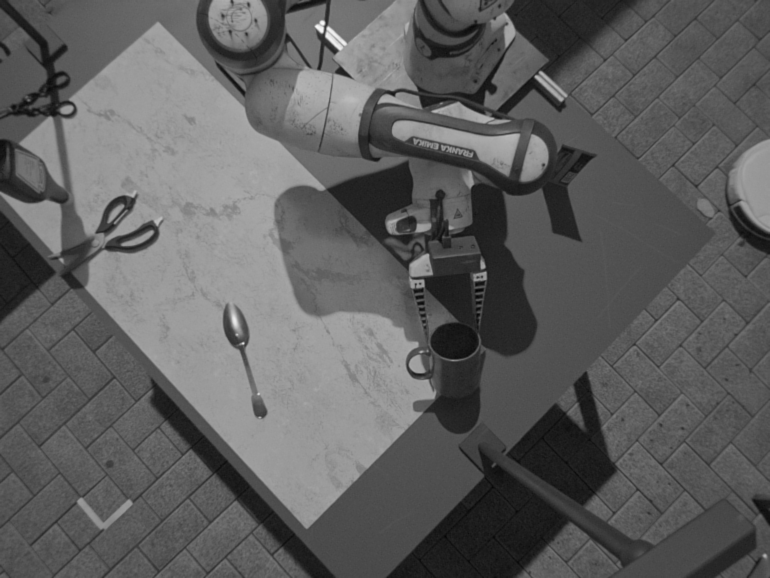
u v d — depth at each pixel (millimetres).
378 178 1115
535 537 1861
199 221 1103
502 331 1077
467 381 934
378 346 1072
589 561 1851
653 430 1906
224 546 1856
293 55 1149
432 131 761
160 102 1135
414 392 1061
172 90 1138
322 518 1032
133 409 1913
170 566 1847
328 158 1121
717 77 2071
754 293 1967
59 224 1102
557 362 1069
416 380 1064
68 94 1138
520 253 1096
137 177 1114
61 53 1150
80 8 1163
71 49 1151
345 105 779
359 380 1063
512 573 1846
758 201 1930
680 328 1950
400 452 1048
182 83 1140
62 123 1129
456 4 763
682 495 1879
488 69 1107
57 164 1118
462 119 763
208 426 1053
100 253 1095
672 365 1934
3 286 1968
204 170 1116
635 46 2085
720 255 1988
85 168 1117
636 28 2095
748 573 1845
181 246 1096
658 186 1114
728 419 1910
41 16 2101
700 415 1913
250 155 1120
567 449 1896
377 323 1077
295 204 1107
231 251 1095
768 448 1898
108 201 1108
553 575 1846
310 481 1040
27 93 1139
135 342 1072
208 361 1068
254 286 1086
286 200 1108
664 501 1875
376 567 1021
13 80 1142
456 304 1083
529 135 753
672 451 1898
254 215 1104
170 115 1131
